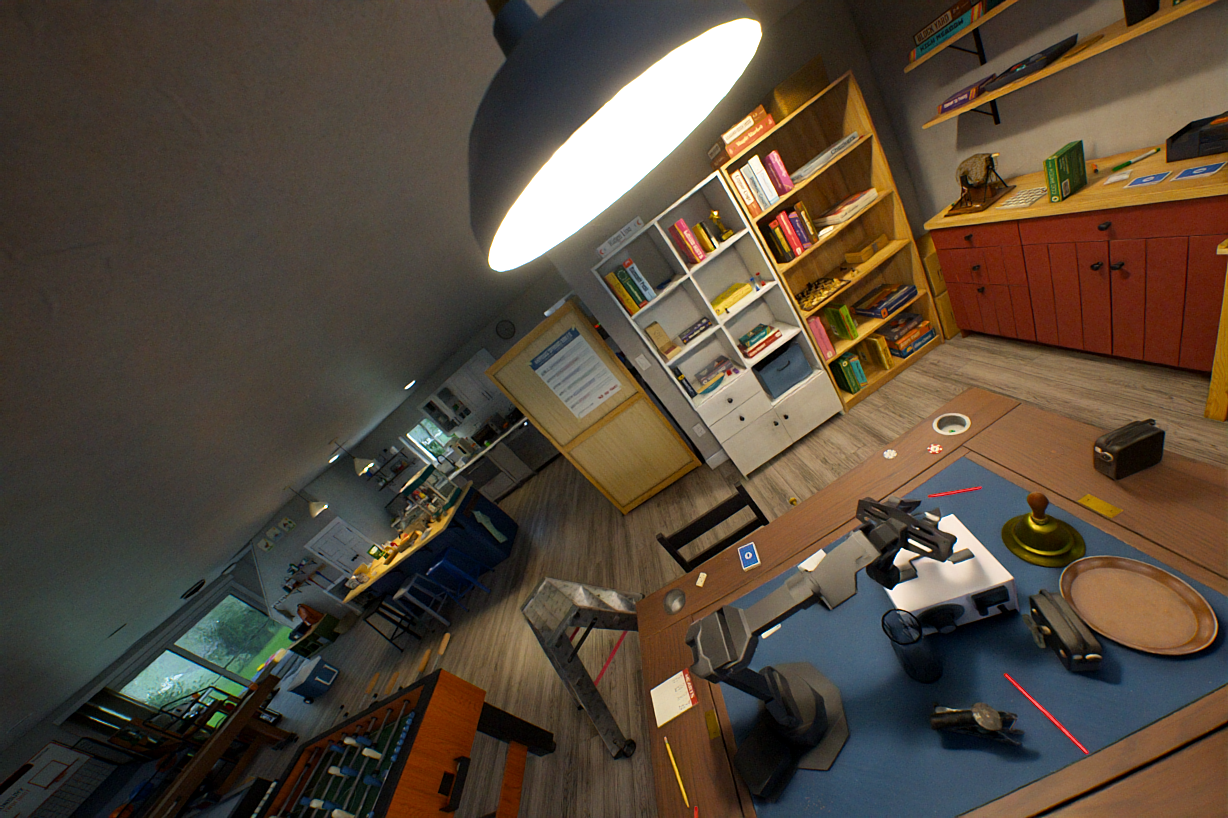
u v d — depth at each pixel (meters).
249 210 0.553
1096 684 0.464
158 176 0.401
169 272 0.526
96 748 3.650
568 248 2.049
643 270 2.113
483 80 0.706
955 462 0.887
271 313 0.852
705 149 1.902
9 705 1.863
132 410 0.717
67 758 3.413
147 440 0.857
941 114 1.484
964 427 0.982
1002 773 0.461
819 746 0.624
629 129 0.413
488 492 5.361
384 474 5.741
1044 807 0.413
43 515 0.744
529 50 0.190
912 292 1.987
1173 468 0.576
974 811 0.450
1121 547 0.553
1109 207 1.029
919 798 0.496
